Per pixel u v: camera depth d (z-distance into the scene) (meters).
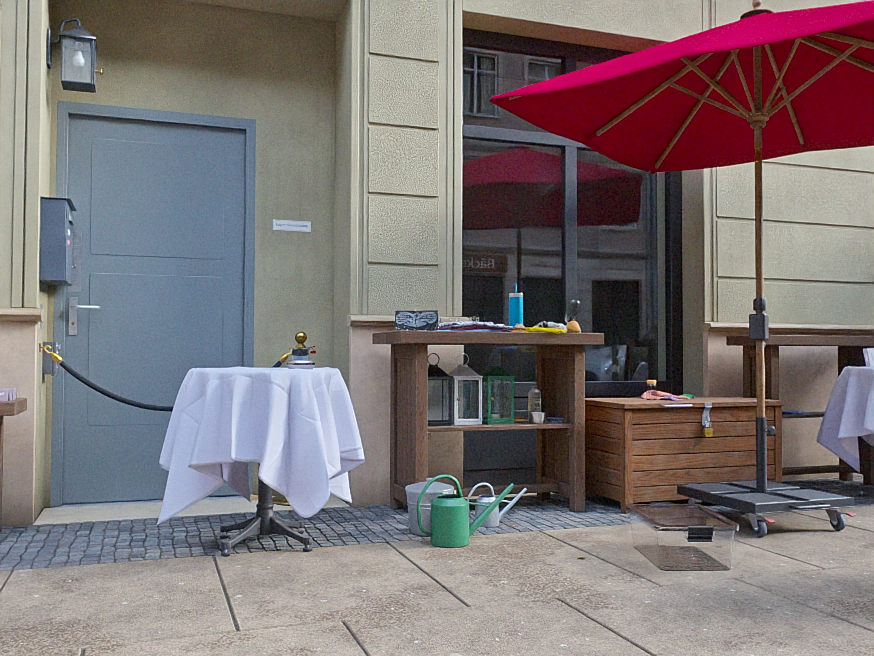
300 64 4.758
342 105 4.638
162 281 4.494
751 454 4.426
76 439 4.331
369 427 4.391
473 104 6.603
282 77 4.722
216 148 4.610
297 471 3.205
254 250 4.641
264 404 3.195
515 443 4.945
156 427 4.464
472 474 4.856
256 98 4.669
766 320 3.917
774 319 5.337
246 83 4.653
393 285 4.487
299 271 4.722
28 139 3.909
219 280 4.595
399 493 4.160
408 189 4.531
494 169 6.648
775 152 4.801
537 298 6.743
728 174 5.249
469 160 6.578
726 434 4.376
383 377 4.425
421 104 4.571
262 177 4.668
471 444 4.850
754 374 5.012
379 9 4.505
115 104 4.418
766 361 4.889
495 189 6.646
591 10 4.954
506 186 6.679
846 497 3.752
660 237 5.616
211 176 4.596
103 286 4.394
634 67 3.446
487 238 6.610
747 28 3.539
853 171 5.606
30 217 3.902
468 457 4.842
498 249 6.640
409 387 4.067
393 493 4.254
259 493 3.440
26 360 3.853
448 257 4.604
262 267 4.653
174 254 4.519
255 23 4.679
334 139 4.813
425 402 3.925
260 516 3.420
